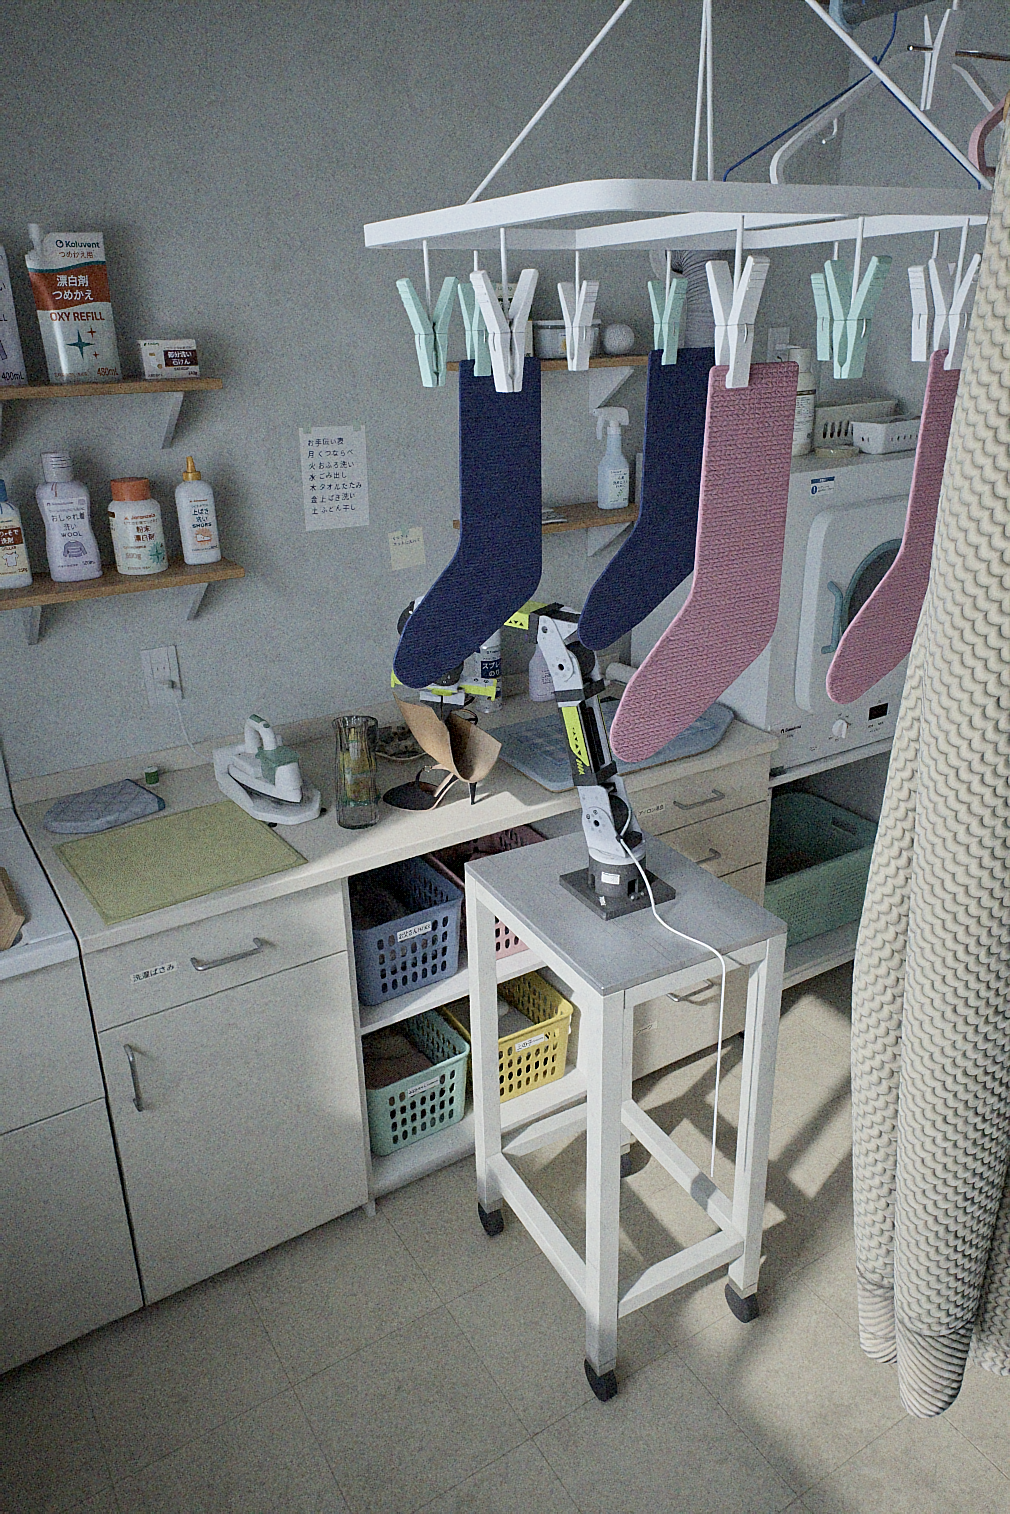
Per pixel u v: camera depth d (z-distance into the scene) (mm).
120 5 1863
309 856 1942
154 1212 1961
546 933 1702
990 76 2400
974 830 342
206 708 2325
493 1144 2133
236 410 2165
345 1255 2185
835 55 2654
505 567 840
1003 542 310
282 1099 2033
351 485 2339
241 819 2081
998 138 2412
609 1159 1692
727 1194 2312
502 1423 1857
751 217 640
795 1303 2063
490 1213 2192
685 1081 2644
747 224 644
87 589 1940
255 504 2243
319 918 1950
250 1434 1852
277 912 1899
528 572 853
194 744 2322
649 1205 2287
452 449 2440
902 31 2552
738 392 573
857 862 2913
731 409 574
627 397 2644
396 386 2325
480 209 576
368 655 2491
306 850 1964
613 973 1597
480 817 2075
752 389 577
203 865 1911
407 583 2486
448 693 1908
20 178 1862
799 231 823
